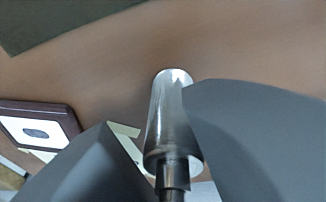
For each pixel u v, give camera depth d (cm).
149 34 10.4
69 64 12.3
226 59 11.2
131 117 15.9
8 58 12.3
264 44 10.2
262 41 10.1
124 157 7.6
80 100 14.8
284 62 10.9
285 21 9.1
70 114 15.0
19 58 12.2
